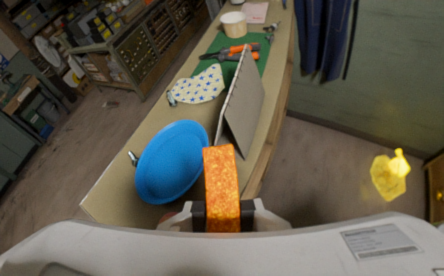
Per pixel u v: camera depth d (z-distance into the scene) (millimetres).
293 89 917
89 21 1506
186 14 2064
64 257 78
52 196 1882
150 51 1846
